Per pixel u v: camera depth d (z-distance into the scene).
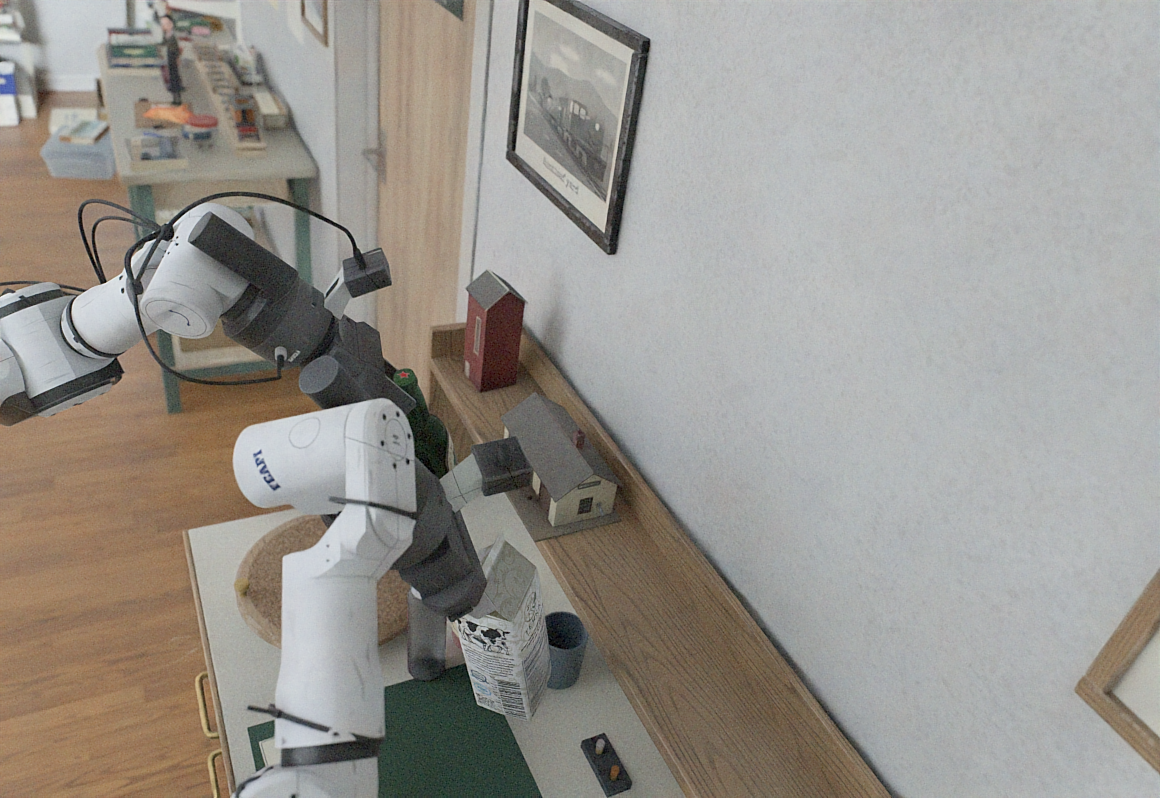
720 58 0.930
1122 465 0.607
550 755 1.197
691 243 1.028
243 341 0.872
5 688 2.118
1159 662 0.599
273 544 1.396
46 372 0.941
